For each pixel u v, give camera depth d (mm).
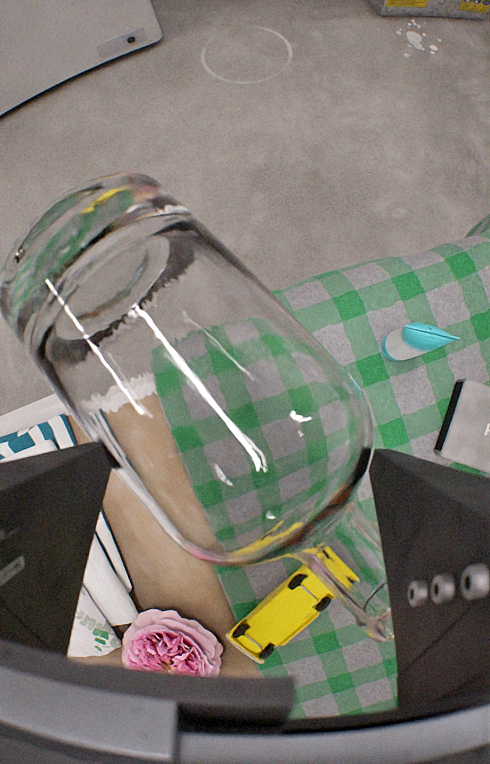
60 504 111
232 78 1163
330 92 1141
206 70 1170
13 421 419
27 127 1210
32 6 775
